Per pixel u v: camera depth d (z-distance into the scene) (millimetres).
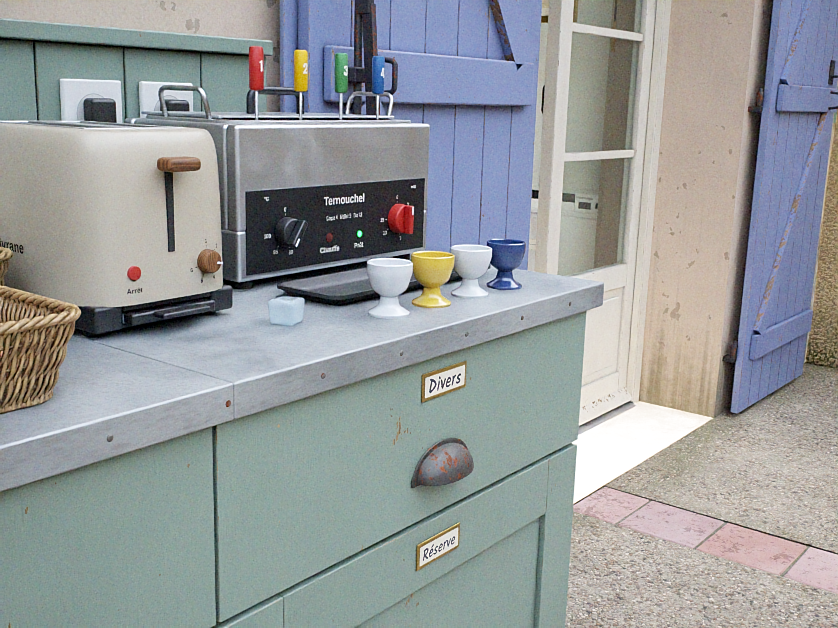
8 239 955
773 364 3779
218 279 1001
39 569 684
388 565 1014
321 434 898
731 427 3460
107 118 1214
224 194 1119
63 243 902
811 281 3988
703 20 3349
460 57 1864
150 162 912
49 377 718
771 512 2745
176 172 936
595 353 3452
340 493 933
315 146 1190
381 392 958
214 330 956
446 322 1020
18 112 1159
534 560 1286
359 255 1285
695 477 2986
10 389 691
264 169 1131
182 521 782
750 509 2761
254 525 847
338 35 1620
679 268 3545
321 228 1220
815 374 4182
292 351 887
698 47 3375
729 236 3412
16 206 938
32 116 1173
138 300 922
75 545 705
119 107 1253
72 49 1200
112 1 1366
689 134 3443
